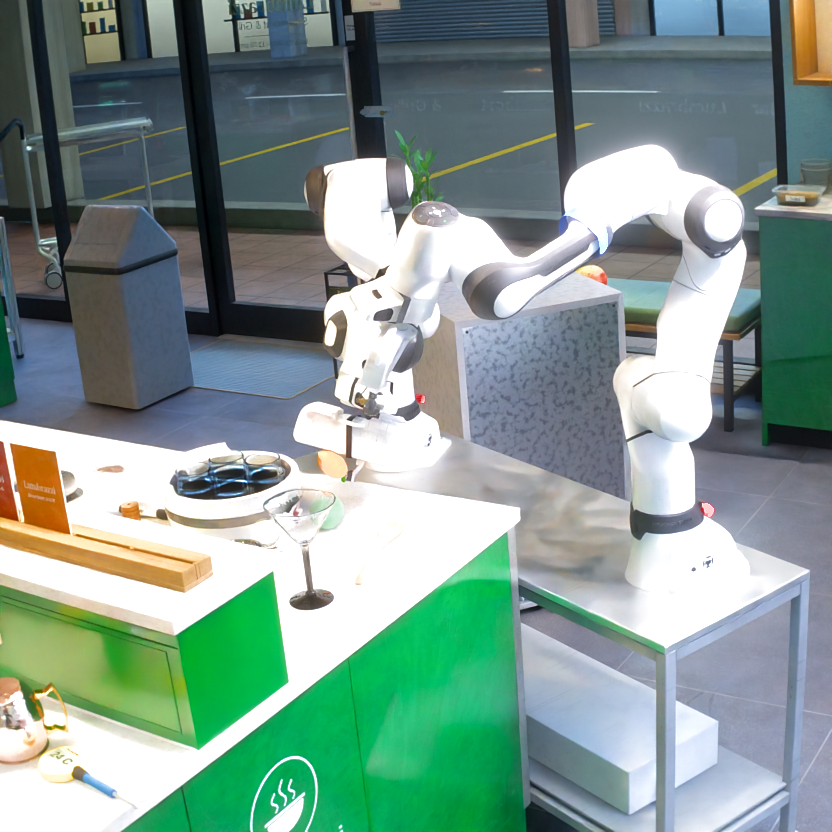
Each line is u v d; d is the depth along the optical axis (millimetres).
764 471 4577
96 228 5701
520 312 3518
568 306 3560
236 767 1827
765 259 4548
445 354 3574
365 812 2115
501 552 2397
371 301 2077
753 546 4042
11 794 1674
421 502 2481
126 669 1778
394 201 2737
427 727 2249
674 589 2356
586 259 2100
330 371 6069
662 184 2138
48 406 5969
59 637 1840
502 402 3572
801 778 2902
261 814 1885
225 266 6650
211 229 6621
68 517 1877
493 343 3516
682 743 2543
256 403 5746
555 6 5252
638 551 2390
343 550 2315
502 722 2476
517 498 2826
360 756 2087
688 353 2244
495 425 3584
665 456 2331
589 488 2841
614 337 3632
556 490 2847
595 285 3695
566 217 2131
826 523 4138
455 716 2325
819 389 4588
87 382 5890
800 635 2419
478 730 2401
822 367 4556
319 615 2096
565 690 2769
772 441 4820
